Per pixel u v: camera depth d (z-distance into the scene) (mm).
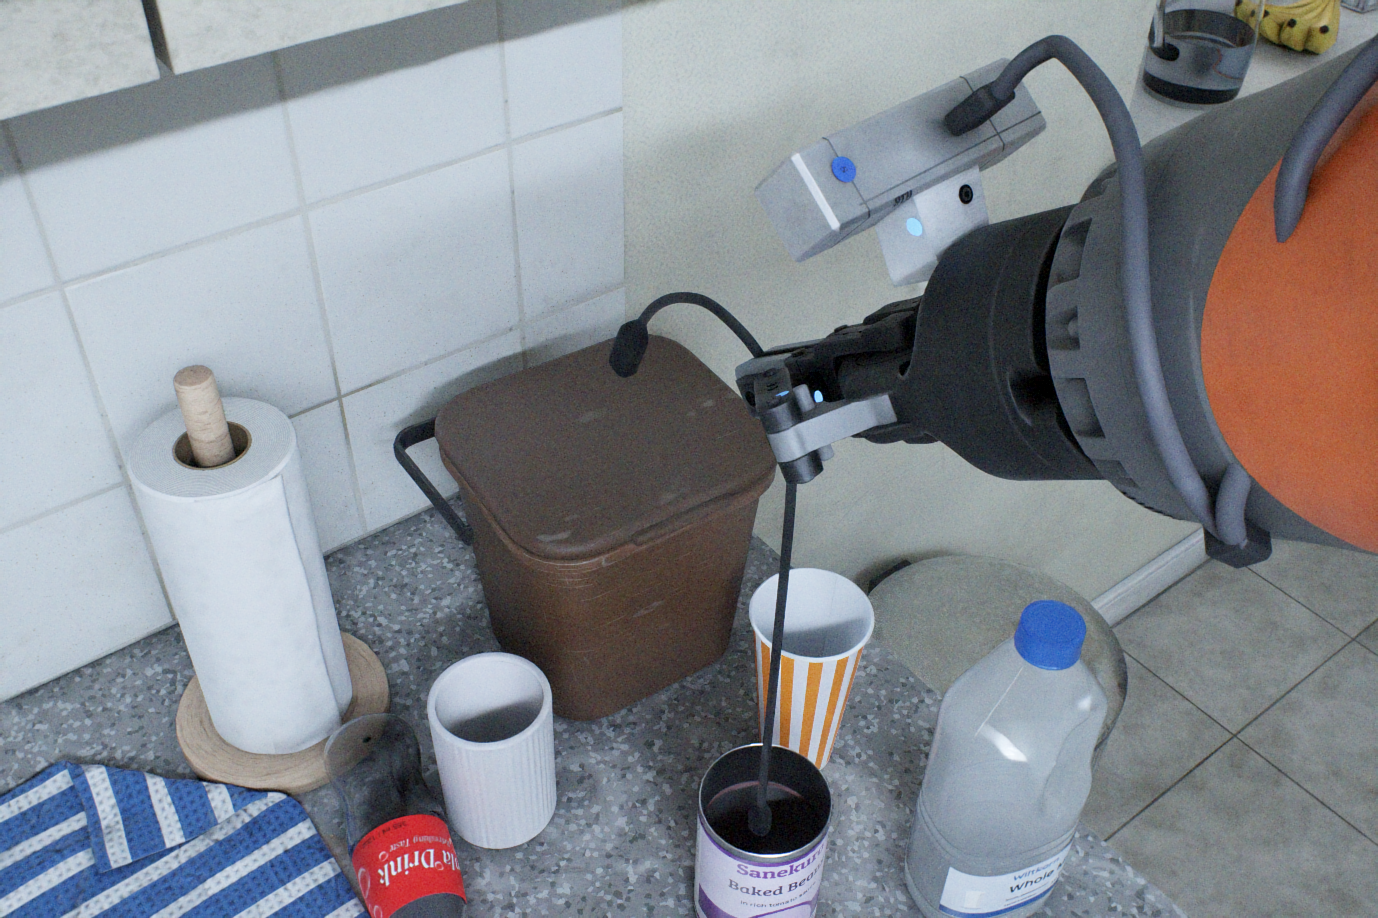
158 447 741
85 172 741
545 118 920
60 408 809
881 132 366
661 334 1128
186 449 755
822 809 754
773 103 1062
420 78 842
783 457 389
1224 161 270
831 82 1091
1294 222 243
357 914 783
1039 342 330
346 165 842
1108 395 296
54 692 908
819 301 1241
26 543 845
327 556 1013
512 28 864
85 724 888
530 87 898
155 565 918
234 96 771
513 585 840
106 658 932
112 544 886
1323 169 240
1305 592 2268
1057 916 797
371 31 803
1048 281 317
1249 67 1630
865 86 1120
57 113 715
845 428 387
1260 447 264
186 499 710
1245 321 255
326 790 853
